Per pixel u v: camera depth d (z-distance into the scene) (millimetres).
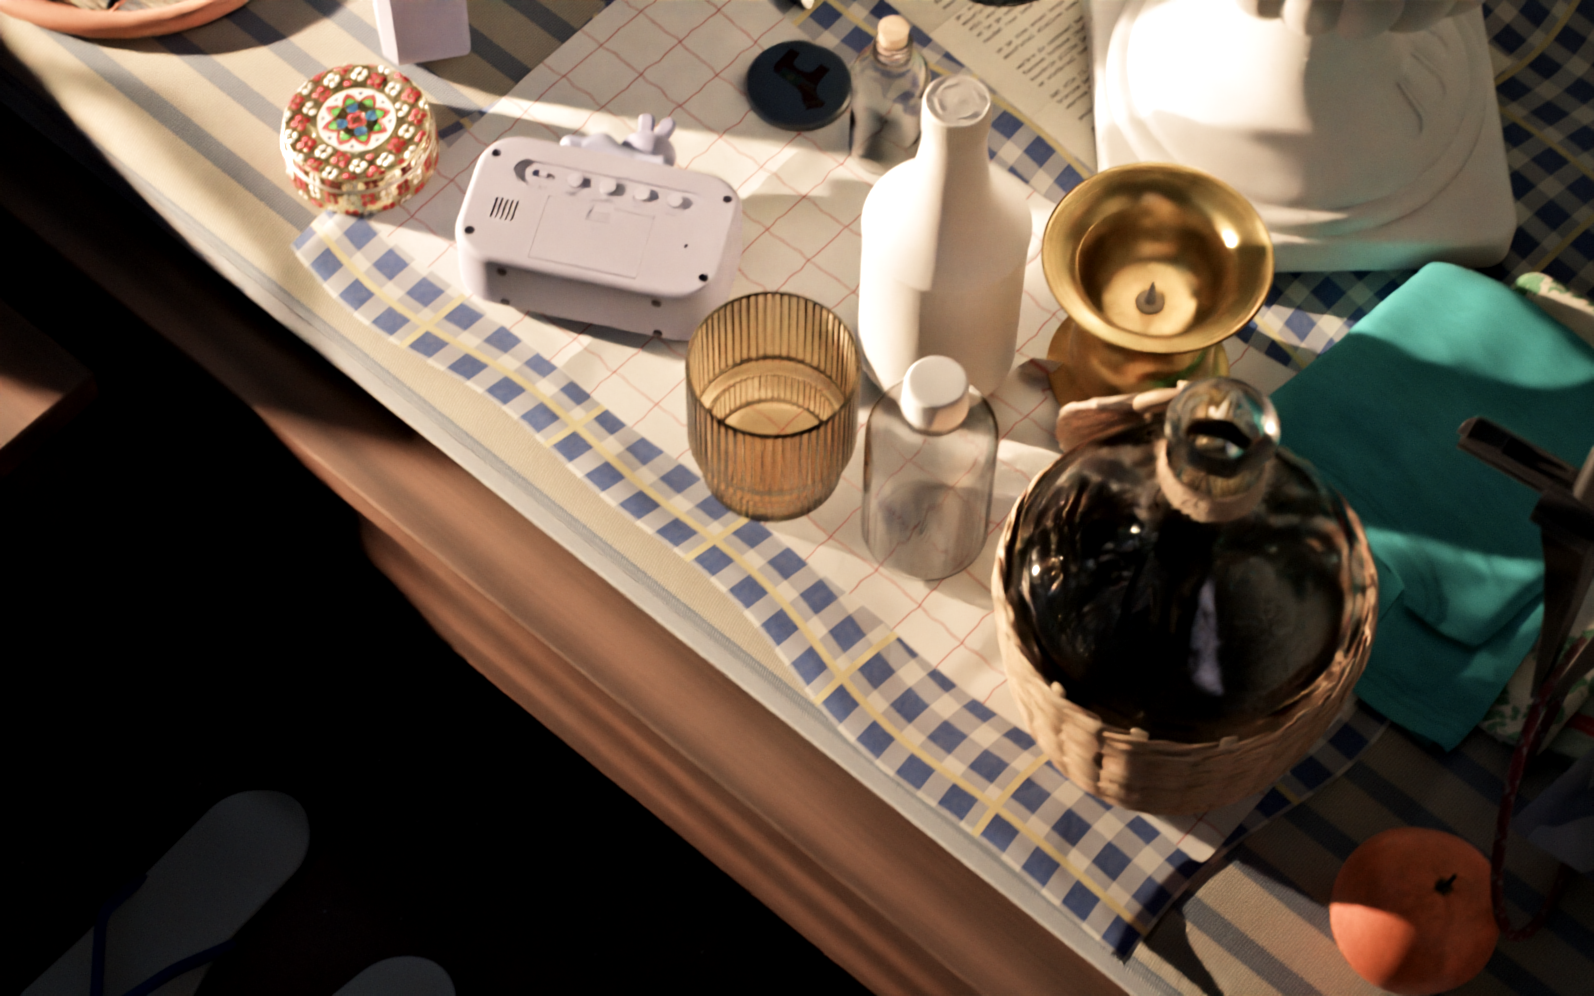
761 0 1855
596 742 1816
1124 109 1780
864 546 1689
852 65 1836
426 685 2229
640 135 1769
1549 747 1635
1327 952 1587
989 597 1674
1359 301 1765
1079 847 1611
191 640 2243
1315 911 1597
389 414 1813
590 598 1760
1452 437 1694
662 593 1701
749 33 1844
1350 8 1590
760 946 2141
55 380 1844
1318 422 1698
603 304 1725
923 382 1576
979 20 1851
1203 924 1594
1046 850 1610
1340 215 1748
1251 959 1585
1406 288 1737
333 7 1851
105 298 1860
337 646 2242
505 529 1779
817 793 1707
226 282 1853
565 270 1712
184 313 1843
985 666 1656
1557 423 1696
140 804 2184
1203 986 1588
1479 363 1709
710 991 2126
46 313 1972
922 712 1645
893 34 1717
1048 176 1801
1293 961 1585
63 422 1852
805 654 1660
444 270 1766
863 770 1672
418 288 1761
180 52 1835
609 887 2160
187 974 2111
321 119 1780
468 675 2233
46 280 1931
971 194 1598
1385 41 1728
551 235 1722
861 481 1707
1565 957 1588
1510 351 1710
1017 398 1731
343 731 2211
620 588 1734
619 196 1736
